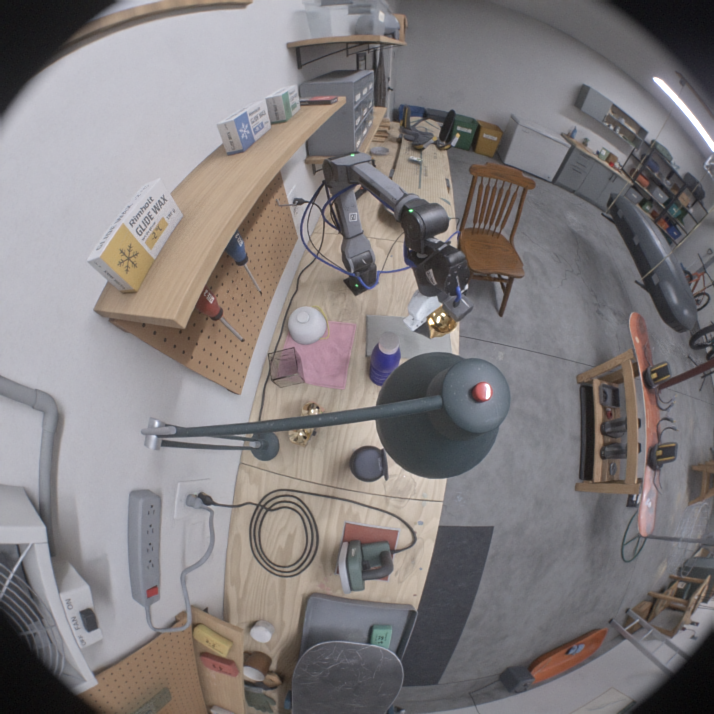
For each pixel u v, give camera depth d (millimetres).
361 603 476
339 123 528
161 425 235
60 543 91
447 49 1451
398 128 1337
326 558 547
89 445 183
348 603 467
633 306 1934
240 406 623
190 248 197
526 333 1765
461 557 1243
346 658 342
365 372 720
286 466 632
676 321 1015
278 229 595
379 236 898
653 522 626
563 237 2218
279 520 581
